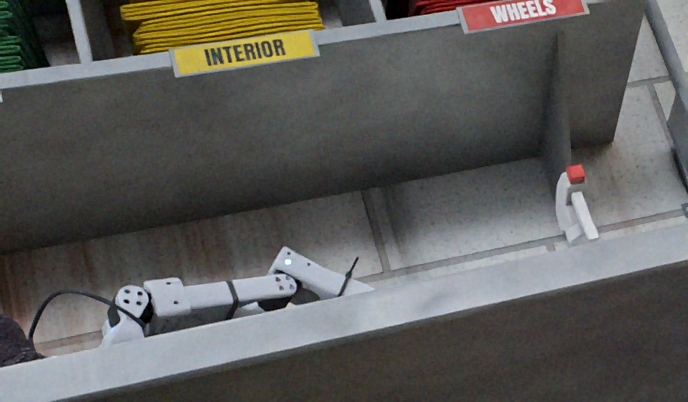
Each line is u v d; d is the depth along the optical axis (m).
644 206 1.667
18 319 1.477
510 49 1.445
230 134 1.426
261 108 1.401
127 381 0.826
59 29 1.645
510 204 1.637
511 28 1.411
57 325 1.480
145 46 1.369
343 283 1.238
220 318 1.196
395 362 0.916
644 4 1.450
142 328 1.121
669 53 1.736
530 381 1.035
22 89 1.267
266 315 0.859
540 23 1.420
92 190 1.443
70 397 0.817
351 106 1.447
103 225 1.509
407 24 1.366
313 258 1.563
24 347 0.956
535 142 1.637
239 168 1.488
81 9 1.326
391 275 1.569
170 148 1.416
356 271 1.564
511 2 1.396
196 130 1.402
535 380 1.037
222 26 1.392
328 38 1.343
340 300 0.871
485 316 0.894
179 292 1.154
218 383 0.856
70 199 1.446
